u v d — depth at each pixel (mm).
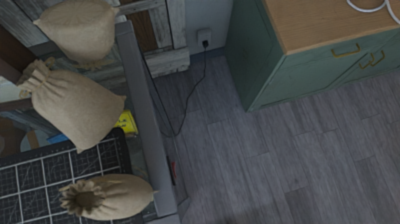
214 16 1354
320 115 1669
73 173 454
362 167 1578
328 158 1593
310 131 1639
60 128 406
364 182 1553
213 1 1242
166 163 464
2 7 867
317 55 991
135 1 1048
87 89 404
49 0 899
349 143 1619
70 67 1339
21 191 444
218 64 1762
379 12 878
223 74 1742
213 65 1759
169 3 1101
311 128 1644
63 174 453
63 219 432
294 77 1190
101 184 337
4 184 446
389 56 1309
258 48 1090
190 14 1284
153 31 1277
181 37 1362
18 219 431
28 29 1000
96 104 414
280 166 1577
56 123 398
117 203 330
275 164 1580
